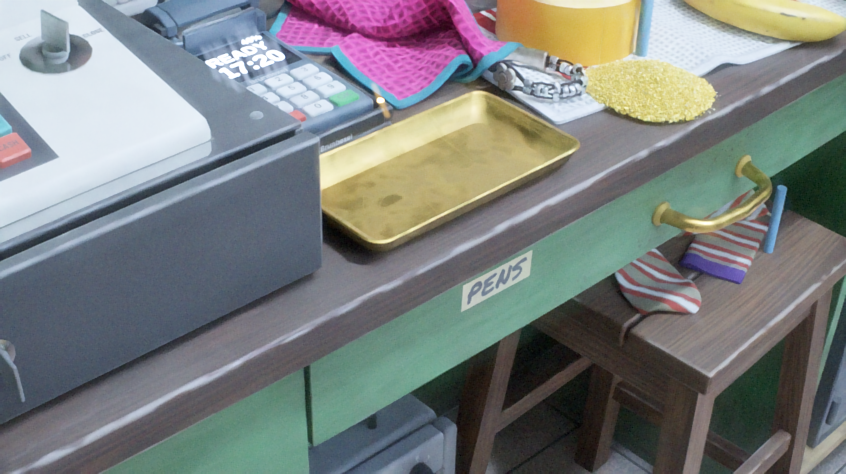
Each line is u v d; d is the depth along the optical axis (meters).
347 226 0.728
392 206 0.771
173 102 0.638
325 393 0.759
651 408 1.600
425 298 0.741
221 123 0.666
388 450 1.247
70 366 0.611
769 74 0.943
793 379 1.368
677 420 1.171
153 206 0.604
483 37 0.927
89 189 0.595
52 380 0.606
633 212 0.913
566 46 0.923
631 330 1.151
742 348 1.131
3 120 0.602
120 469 0.663
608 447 1.743
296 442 0.762
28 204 0.574
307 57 0.870
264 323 0.681
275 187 0.654
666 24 0.986
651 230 0.945
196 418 0.650
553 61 0.912
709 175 0.971
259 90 0.824
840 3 1.060
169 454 0.686
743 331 1.150
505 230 0.766
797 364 1.352
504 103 0.854
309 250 0.696
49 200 0.581
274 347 0.668
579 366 1.534
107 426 0.610
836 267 1.239
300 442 0.764
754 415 1.565
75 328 0.602
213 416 0.697
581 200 0.809
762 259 1.246
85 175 0.592
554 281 0.881
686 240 1.271
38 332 0.586
